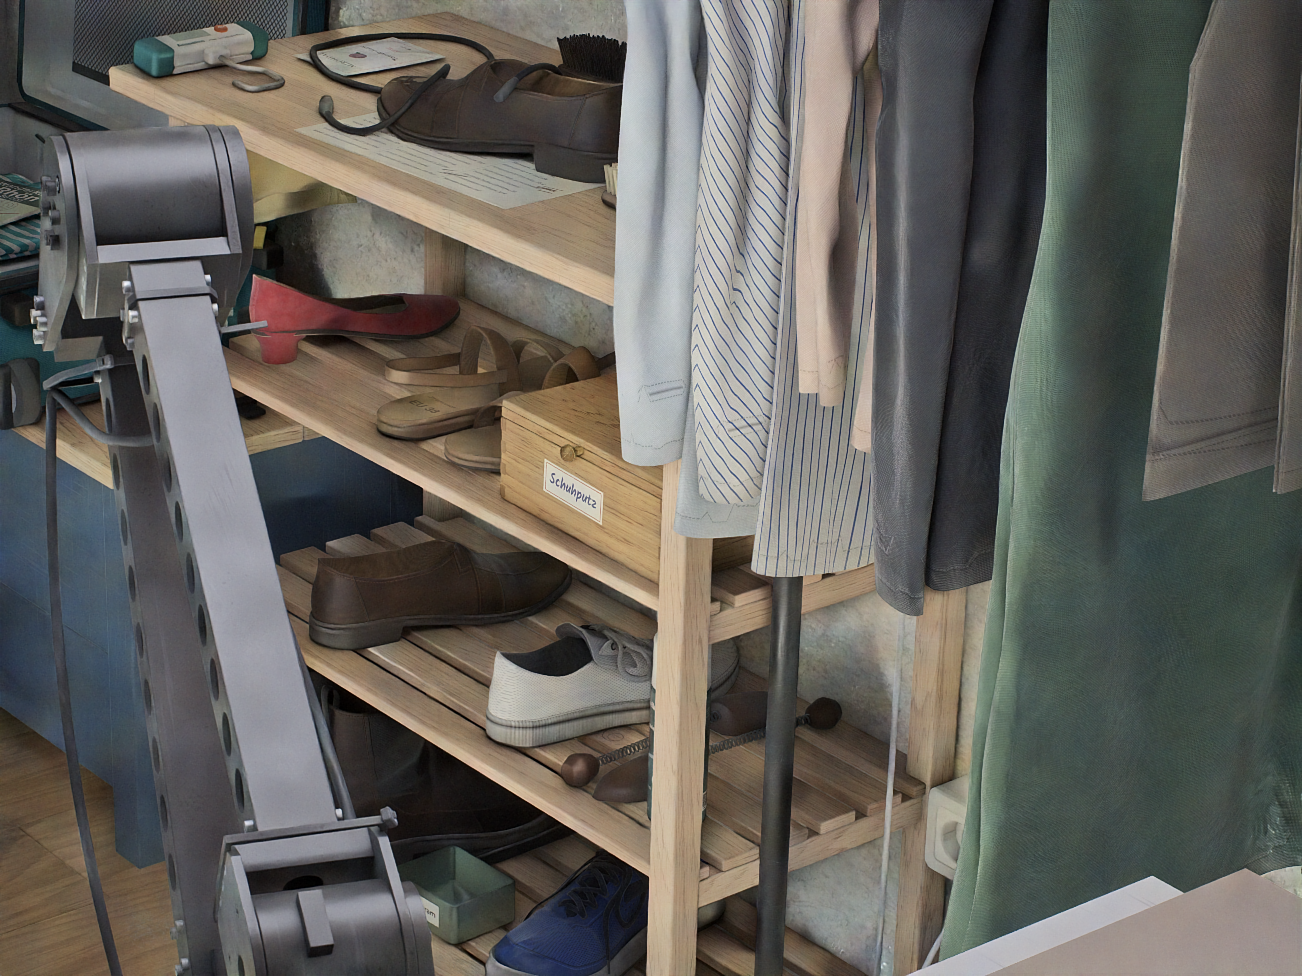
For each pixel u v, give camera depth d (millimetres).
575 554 2812
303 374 3198
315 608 3200
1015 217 2169
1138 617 2305
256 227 3502
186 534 1356
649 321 2392
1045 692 2232
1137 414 2234
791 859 2898
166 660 1488
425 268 3421
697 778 2778
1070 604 2215
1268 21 2070
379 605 3203
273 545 3462
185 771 1476
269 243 3505
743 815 2915
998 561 2198
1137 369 2217
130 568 1517
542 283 3331
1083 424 2168
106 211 1439
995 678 2227
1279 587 2366
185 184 1450
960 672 2968
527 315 3363
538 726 3016
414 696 3117
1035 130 2167
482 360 3254
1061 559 2192
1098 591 2234
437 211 2738
